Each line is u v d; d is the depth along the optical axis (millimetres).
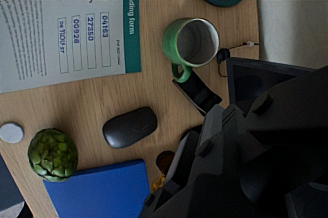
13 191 537
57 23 300
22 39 275
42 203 351
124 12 353
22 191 327
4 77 274
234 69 334
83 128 370
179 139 476
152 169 462
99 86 368
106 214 407
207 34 387
